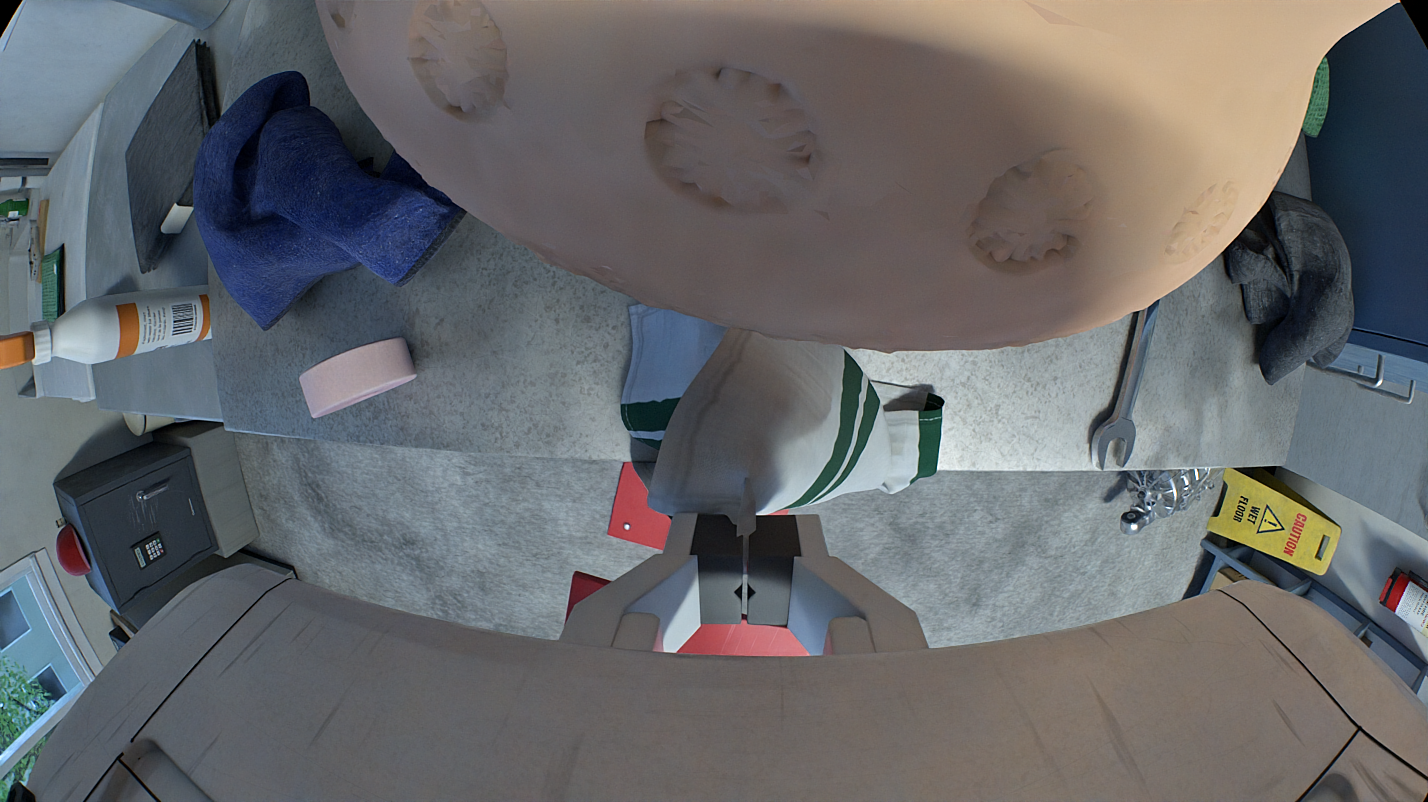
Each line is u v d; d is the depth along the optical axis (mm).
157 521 859
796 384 149
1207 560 1306
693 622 84
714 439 102
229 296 239
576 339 246
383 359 206
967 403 250
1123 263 51
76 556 517
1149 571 1311
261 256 175
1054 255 52
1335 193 146
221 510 1169
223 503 1182
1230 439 249
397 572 1364
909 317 69
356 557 1360
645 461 264
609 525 1262
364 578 1384
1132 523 1060
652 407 215
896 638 57
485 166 59
